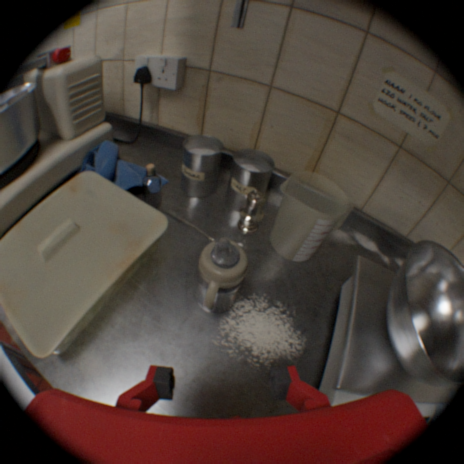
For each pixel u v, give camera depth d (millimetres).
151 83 522
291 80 426
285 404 305
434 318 313
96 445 58
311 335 387
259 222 495
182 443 71
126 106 652
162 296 391
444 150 345
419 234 506
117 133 689
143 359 318
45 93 382
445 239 466
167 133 634
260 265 464
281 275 457
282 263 475
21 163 366
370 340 290
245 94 493
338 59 348
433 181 404
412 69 279
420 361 190
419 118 338
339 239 545
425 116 327
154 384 117
